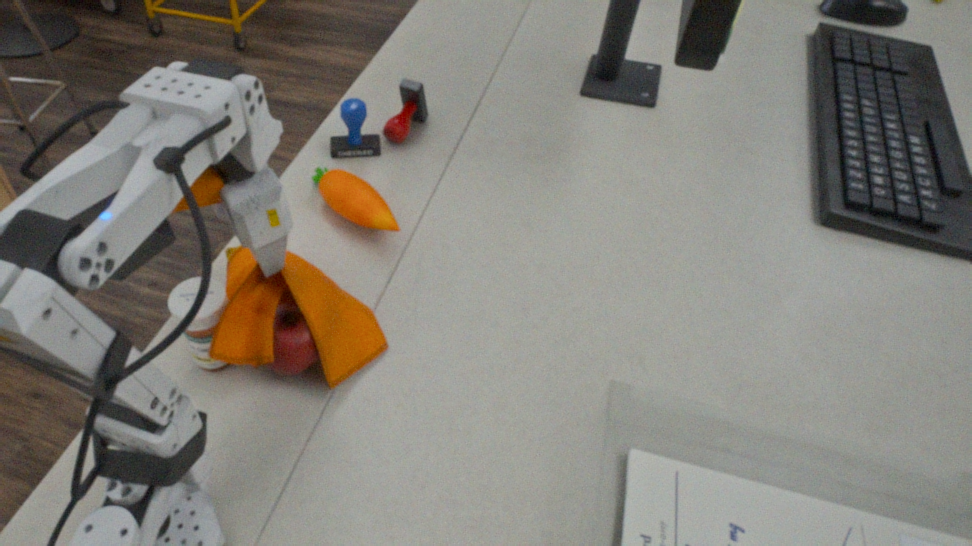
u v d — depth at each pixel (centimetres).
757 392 50.0
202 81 33.7
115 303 178.9
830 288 57.4
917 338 53.4
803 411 48.8
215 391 51.1
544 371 51.8
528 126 75.9
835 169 66.1
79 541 35.7
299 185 69.0
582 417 48.8
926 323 54.4
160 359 53.4
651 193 67.0
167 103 32.5
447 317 55.9
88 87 260.3
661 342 53.6
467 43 90.5
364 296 57.8
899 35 89.7
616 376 51.3
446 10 97.9
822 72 79.4
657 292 57.4
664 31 91.9
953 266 58.9
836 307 55.8
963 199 63.6
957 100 78.1
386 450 47.2
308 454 47.1
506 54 88.1
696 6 49.0
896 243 61.2
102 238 27.0
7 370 163.8
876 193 62.6
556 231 63.2
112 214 27.9
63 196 30.1
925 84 78.4
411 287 58.4
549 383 51.0
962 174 66.4
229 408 50.0
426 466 46.3
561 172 69.7
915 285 57.4
